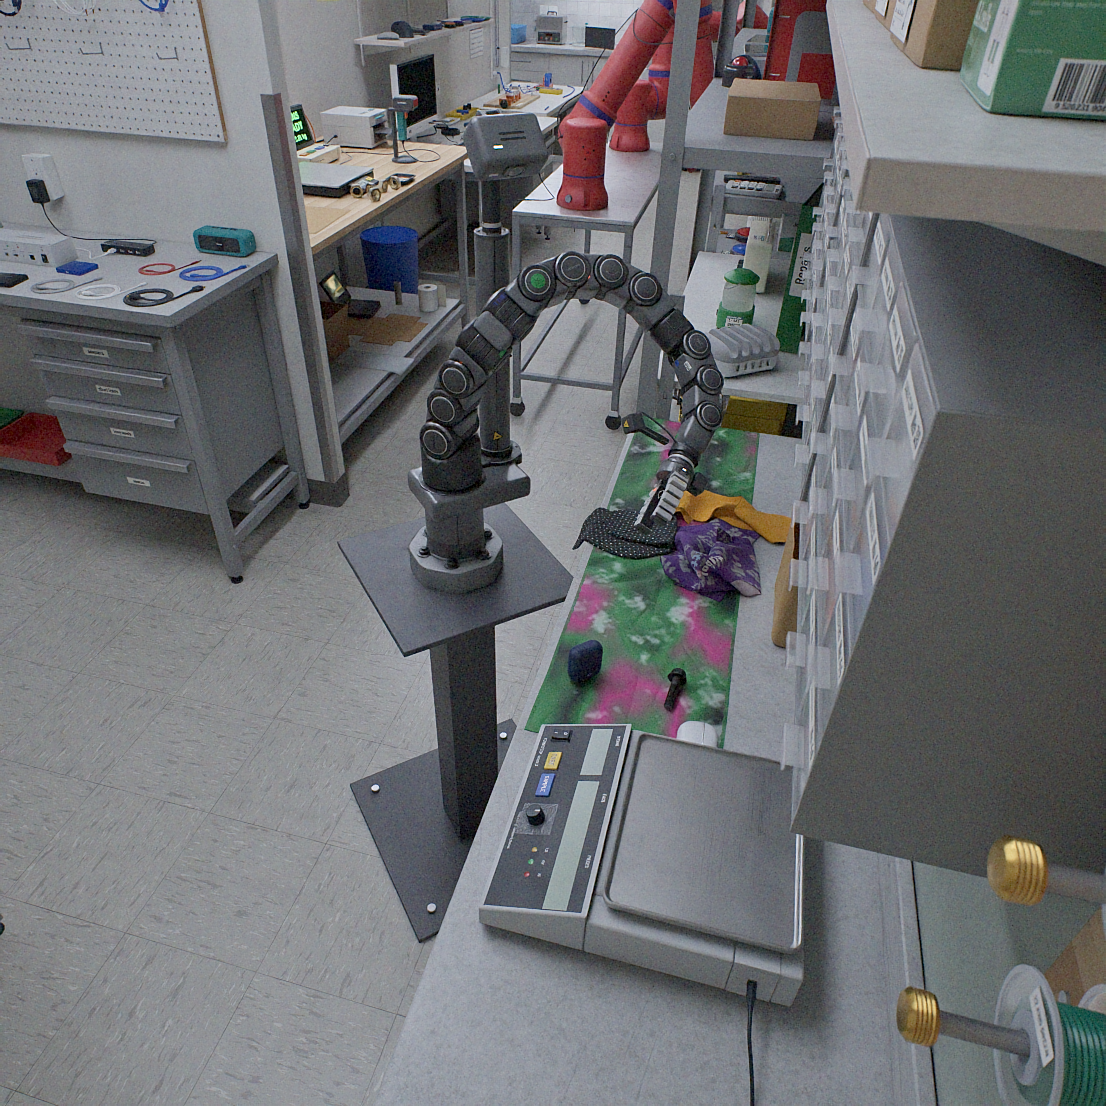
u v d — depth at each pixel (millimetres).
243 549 2759
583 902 754
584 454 3312
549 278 1151
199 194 2392
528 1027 731
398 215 4749
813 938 802
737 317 1810
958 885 680
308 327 2561
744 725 1017
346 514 2937
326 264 4054
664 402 1646
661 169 1389
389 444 3341
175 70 2173
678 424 1638
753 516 1355
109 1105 1457
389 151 3579
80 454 2412
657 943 735
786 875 777
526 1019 737
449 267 5106
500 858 821
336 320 3395
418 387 3762
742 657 1113
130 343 2121
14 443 2927
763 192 2210
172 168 2366
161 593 2569
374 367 3413
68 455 2844
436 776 2022
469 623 1348
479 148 1056
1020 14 335
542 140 1087
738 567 1242
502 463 1392
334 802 1971
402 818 1924
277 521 2893
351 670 2321
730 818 825
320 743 2112
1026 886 289
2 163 2500
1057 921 508
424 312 3914
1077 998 433
